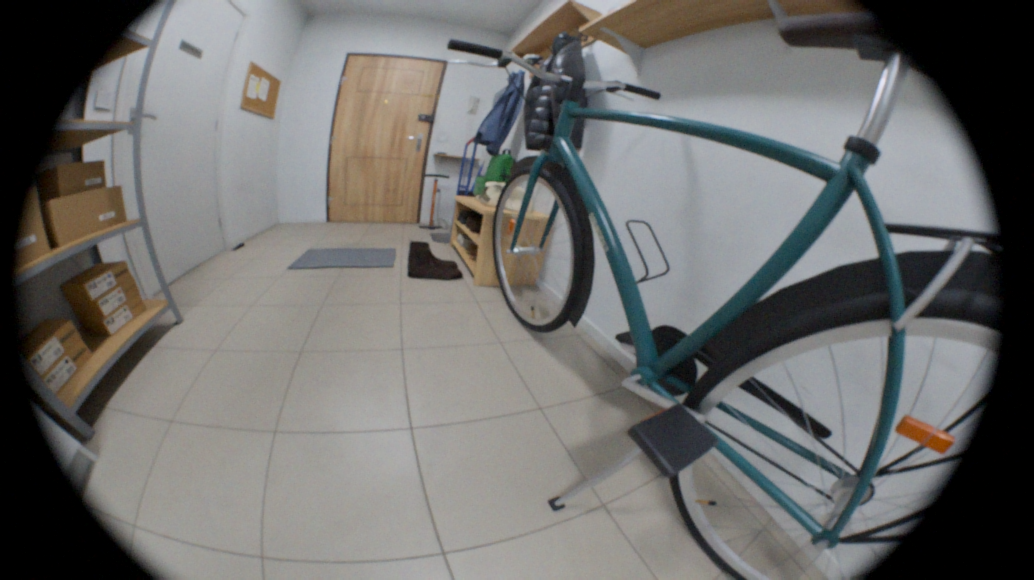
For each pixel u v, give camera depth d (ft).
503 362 2.668
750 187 1.456
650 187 2.415
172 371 1.282
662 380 1.563
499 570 0.766
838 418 0.779
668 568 0.689
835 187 0.424
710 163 1.731
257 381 1.659
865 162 0.294
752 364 0.843
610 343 3.052
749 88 1.122
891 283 0.278
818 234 0.543
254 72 2.766
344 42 4.217
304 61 4.147
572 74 2.475
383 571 0.636
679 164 2.032
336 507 0.953
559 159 2.051
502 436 1.786
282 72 3.855
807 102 0.766
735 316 0.926
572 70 2.448
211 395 1.310
